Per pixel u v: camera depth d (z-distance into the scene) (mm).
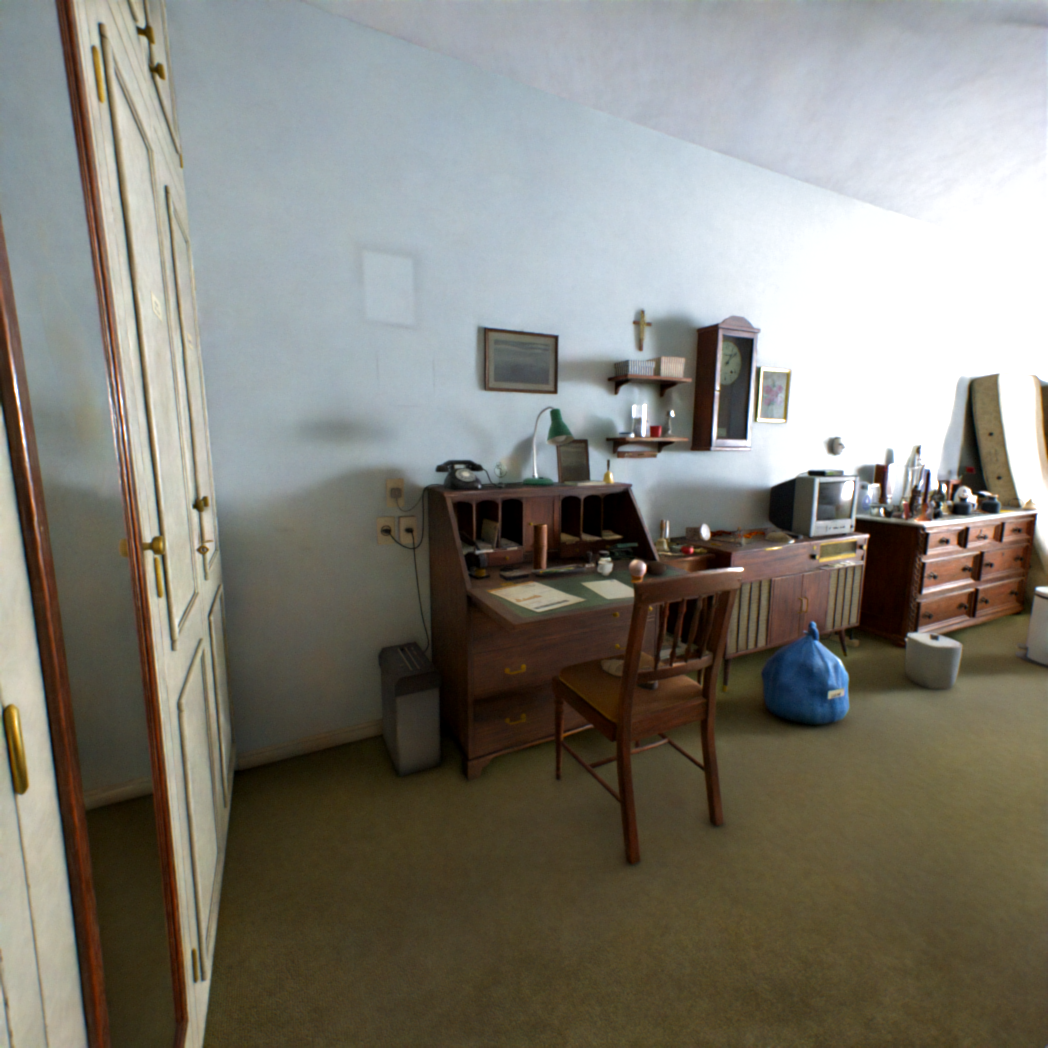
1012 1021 1167
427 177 2038
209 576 1448
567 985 1222
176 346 1255
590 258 2414
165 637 906
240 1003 1189
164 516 915
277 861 1577
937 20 1873
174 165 1493
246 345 1836
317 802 1830
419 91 1984
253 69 1745
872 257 3338
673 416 2772
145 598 743
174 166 1497
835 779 1965
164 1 1557
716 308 2805
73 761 463
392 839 1660
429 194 2049
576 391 2477
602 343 2507
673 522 2876
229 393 1832
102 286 672
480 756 1947
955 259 3756
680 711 1661
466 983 1226
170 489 1026
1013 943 1343
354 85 1883
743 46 1972
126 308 809
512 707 1980
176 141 1498
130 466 714
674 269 2642
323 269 1915
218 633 1638
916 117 2410
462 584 1861
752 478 3117
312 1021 1151
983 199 3223
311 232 1881
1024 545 3726
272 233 1828
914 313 3626
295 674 2063
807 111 2353
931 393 3860
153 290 1015
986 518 3358
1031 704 2548
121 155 826
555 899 1445
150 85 1212
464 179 2104
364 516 2101
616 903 1434
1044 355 4560
